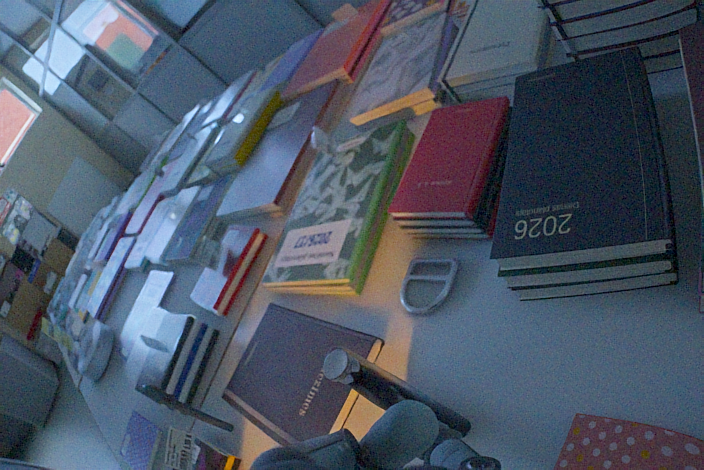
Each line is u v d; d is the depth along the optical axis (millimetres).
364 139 635
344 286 502
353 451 145
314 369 467
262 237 734
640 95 292
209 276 751
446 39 656
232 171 1042
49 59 3759
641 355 251
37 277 4358
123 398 821
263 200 768
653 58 347
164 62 3149
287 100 1016
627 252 259
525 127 376
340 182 612
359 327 481
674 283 256
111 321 1162
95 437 2297
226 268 721
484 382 341
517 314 356
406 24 802
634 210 254
